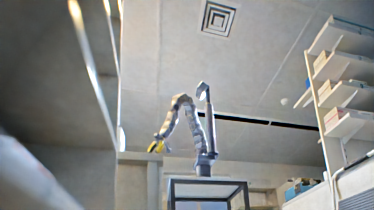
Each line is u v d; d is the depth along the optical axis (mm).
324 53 1683
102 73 967
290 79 2563
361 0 1836
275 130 3526
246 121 3130
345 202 1405
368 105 1749
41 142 821
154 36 1973
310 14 1904
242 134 3561
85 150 875
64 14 435
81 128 764
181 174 4156
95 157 879
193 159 4189
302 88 2711
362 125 1539
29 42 480
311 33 2063
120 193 1040
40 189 302
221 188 1538
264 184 4491
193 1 1742
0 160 225
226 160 4377
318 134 3736
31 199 339
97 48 861
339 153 1677
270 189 4287
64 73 557
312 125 3425
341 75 1758
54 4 418
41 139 804
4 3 410
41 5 418
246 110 3017
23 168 263
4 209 373
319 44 1759
